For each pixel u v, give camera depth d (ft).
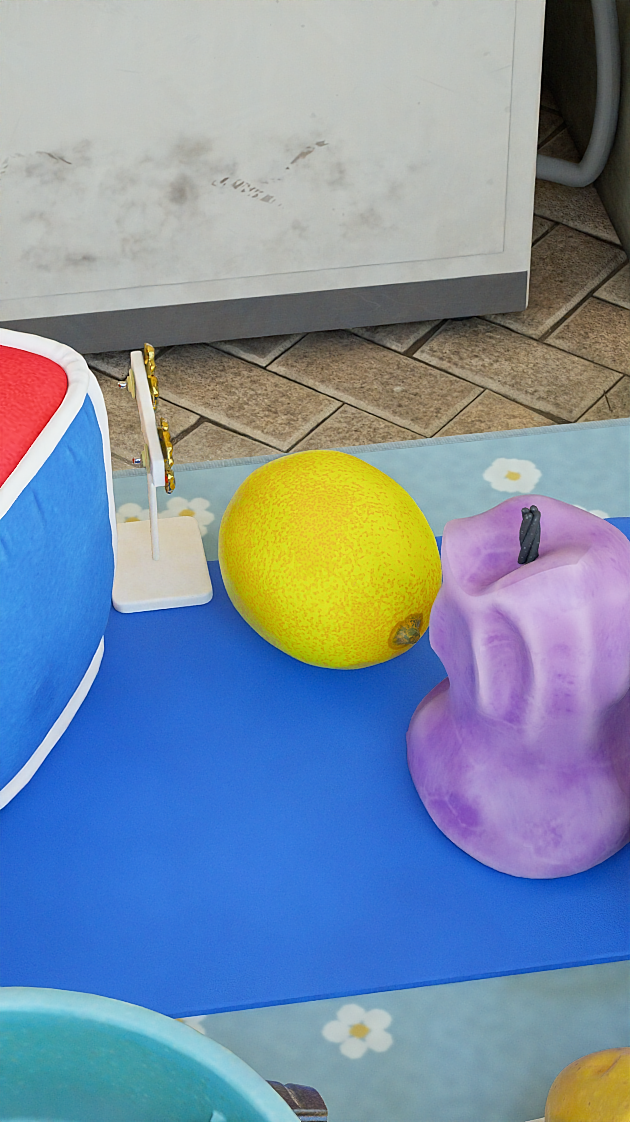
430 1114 2.603
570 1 9.352
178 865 2.856
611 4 8.501
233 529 3.034
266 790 2.945
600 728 2.763
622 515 3.340
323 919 2.794
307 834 2.892
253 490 3.037
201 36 7.684
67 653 2.884
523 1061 2.654
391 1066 2.650
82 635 2.914
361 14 7.724
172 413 8.282
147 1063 2.038
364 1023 2.694
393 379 8.422
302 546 2.956
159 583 3.199
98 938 2.774
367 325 8.463
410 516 3.005
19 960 2.751
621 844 2.825
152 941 2.771
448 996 2.722
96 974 2.735
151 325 8.323
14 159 7.848
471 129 8.044
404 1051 2.665
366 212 8.178
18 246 8.049
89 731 3.022
